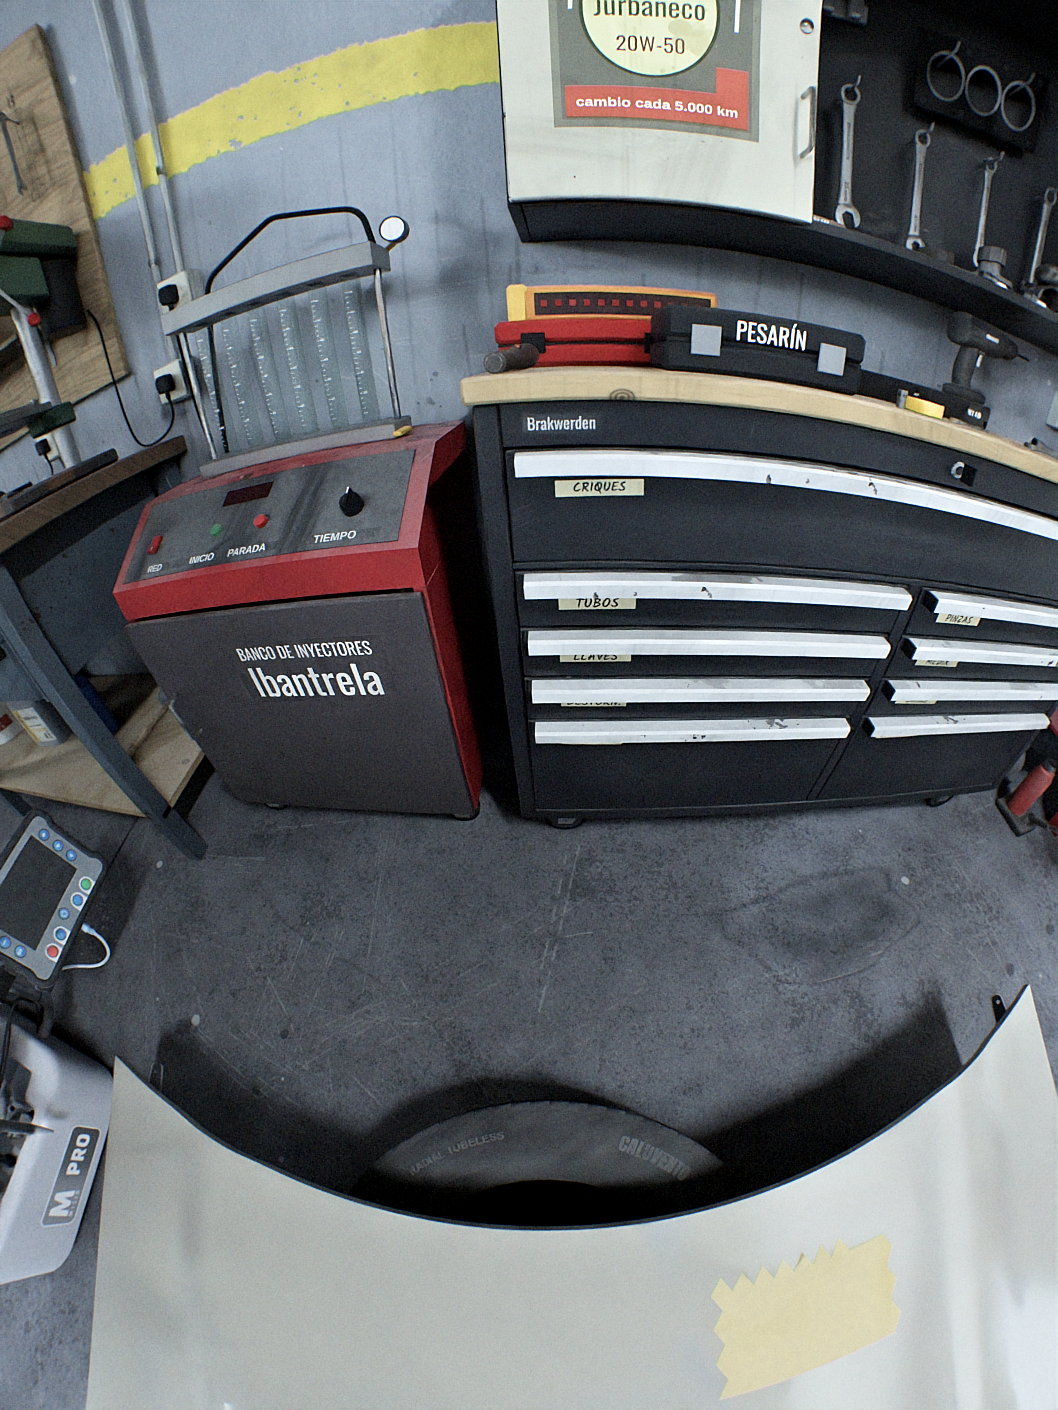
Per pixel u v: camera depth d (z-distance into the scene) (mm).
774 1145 518
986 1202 238
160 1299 190
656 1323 220
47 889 510
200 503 644
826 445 424
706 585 534
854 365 420
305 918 882
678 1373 178
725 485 472
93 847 979
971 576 505
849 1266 231
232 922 861
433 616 664
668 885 925
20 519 451
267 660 694
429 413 840
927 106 272
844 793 852
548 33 226
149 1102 359
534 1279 261
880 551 503
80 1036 589
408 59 331
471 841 1032
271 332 693
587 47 238
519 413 432
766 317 406
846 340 398
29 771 954
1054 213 326
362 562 596
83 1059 501
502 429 444
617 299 566
